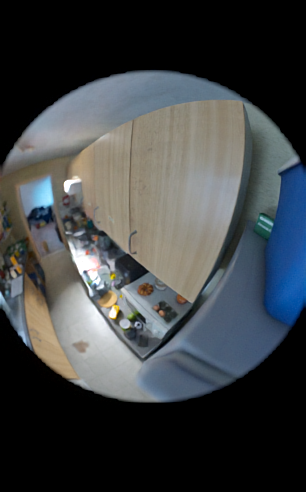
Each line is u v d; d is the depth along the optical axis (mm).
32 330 504
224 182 239
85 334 1206
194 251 377
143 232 545
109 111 484
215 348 71
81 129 700
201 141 231
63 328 1160
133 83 212
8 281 690
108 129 867
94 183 819
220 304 117
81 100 259
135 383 678
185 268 429
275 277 98
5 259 802
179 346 87
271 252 153
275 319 74
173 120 248
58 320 1244
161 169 359
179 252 426
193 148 256
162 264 520
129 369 867
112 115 558
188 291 454
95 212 974
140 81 199
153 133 317
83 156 891
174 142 285
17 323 387
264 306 98
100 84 174
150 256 567
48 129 427
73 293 1792
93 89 198
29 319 578
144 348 623
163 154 330
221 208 270
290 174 83
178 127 251
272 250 150
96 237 1504
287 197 106
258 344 57
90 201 1008
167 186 369
